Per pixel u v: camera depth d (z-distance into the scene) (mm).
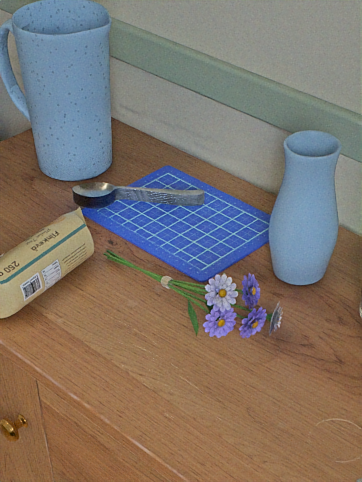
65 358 978
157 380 949
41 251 1020
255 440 884
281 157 1200
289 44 1089
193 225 1155
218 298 937
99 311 1036
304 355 974
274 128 1181
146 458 886
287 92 1111
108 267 1098
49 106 1161
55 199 1213
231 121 1233
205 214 1173
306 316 1022
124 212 1181
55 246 1032
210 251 1113
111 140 1254
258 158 1233
